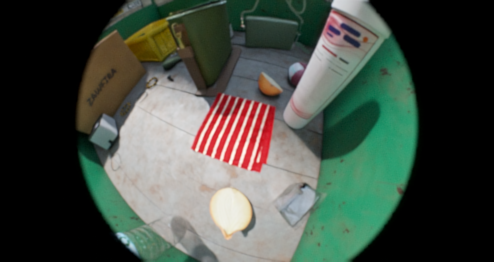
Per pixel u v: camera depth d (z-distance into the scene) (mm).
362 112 131
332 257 63
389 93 77
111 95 256
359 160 114
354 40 62
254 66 376
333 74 106
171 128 267
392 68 68
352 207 89
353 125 149
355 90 156
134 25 356
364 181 90
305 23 380
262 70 366
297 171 218
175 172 214
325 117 264
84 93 140
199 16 156
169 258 95
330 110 245
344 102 189
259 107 283
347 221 83
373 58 104
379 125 91
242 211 161
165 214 167
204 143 244
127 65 286
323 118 274
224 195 169
